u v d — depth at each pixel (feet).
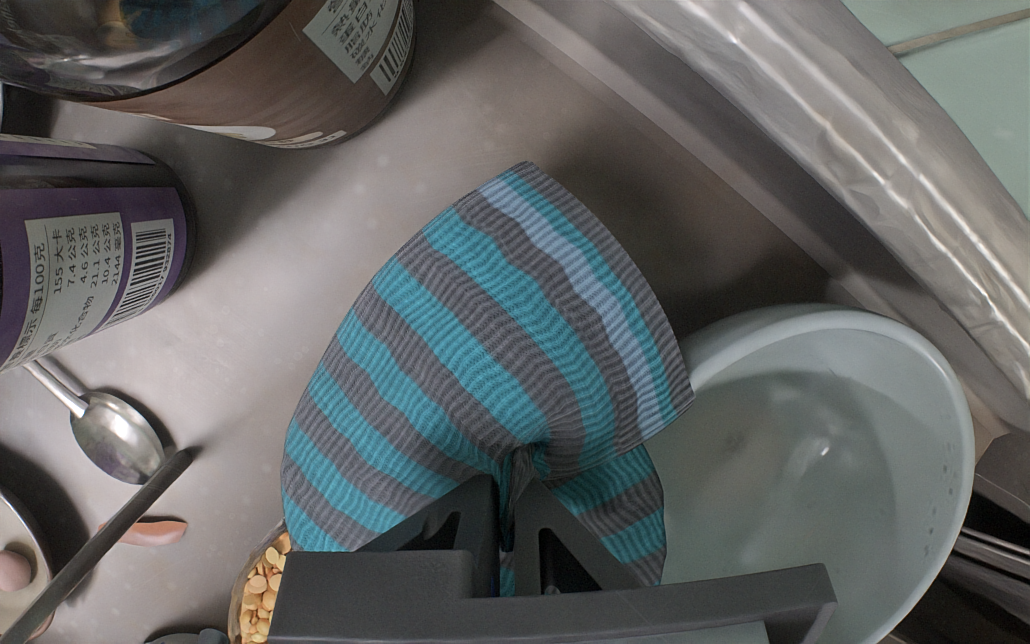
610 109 0.714
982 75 0.325
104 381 0.716
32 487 0.729
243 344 0.723
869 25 0.372
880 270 0.662
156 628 0.774
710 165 0.717
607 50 0.652
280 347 0.727
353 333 0.515
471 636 0.287
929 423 0.604
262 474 0.749
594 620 0.288
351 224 0.712
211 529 0.756
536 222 0.489
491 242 0.480
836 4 0.374
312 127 0.513
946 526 0.581
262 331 0.723
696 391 0.708
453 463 0.484
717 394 0.718
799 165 0.575
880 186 0.488
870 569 0.649
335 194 0.705
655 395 0.497
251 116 0.391
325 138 0.594
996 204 0.431
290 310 0.722
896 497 0.656
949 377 0.540
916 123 0.428
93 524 0.744
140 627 0.772
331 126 0.547
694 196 0.736
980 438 0.812
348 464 0.514
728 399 0.724
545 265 0.477
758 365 0.701
